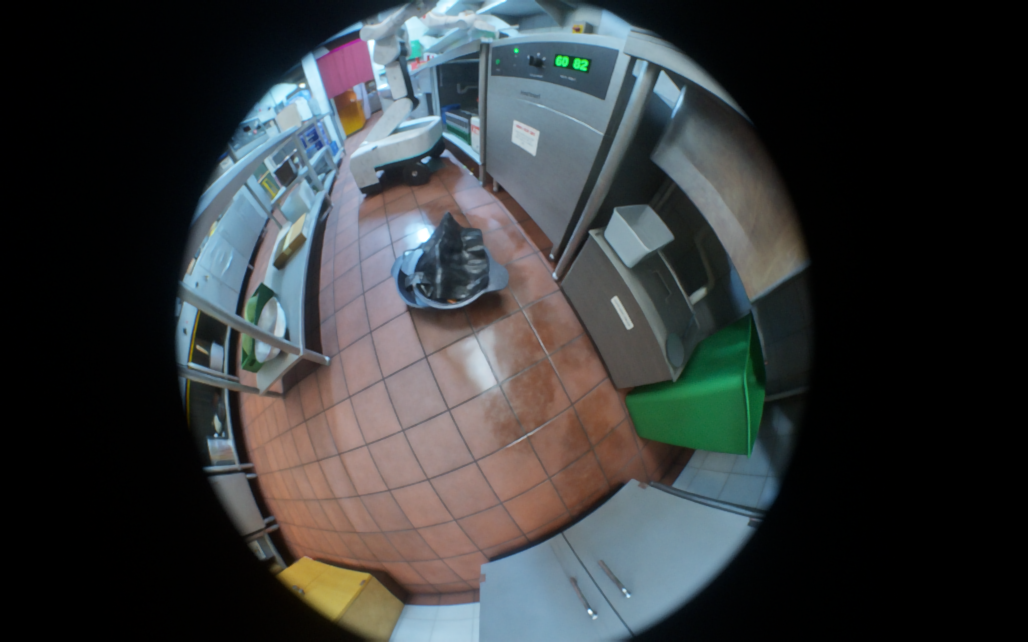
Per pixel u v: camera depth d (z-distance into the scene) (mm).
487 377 676
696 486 294
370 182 859
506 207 931
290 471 418
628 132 188
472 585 351
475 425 625
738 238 129
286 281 548
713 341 352
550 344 720
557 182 495
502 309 753
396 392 641
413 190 980
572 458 593
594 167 352
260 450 376
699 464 377
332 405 595
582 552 270
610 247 473
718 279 434
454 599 264
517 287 784
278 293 527
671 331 406
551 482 564
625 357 548
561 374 688
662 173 415
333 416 581
